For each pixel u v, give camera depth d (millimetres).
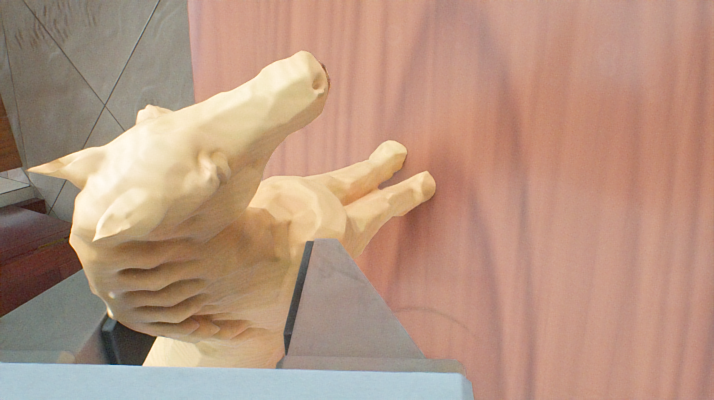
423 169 208
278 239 135
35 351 102
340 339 108
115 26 1344
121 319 106
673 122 166
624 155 174
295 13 217
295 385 76
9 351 102
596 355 195
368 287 121
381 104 209
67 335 110
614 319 189
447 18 190
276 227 135
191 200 86
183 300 114
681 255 174
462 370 98
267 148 99
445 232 210
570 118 179
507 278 203
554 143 183
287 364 98
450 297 216
